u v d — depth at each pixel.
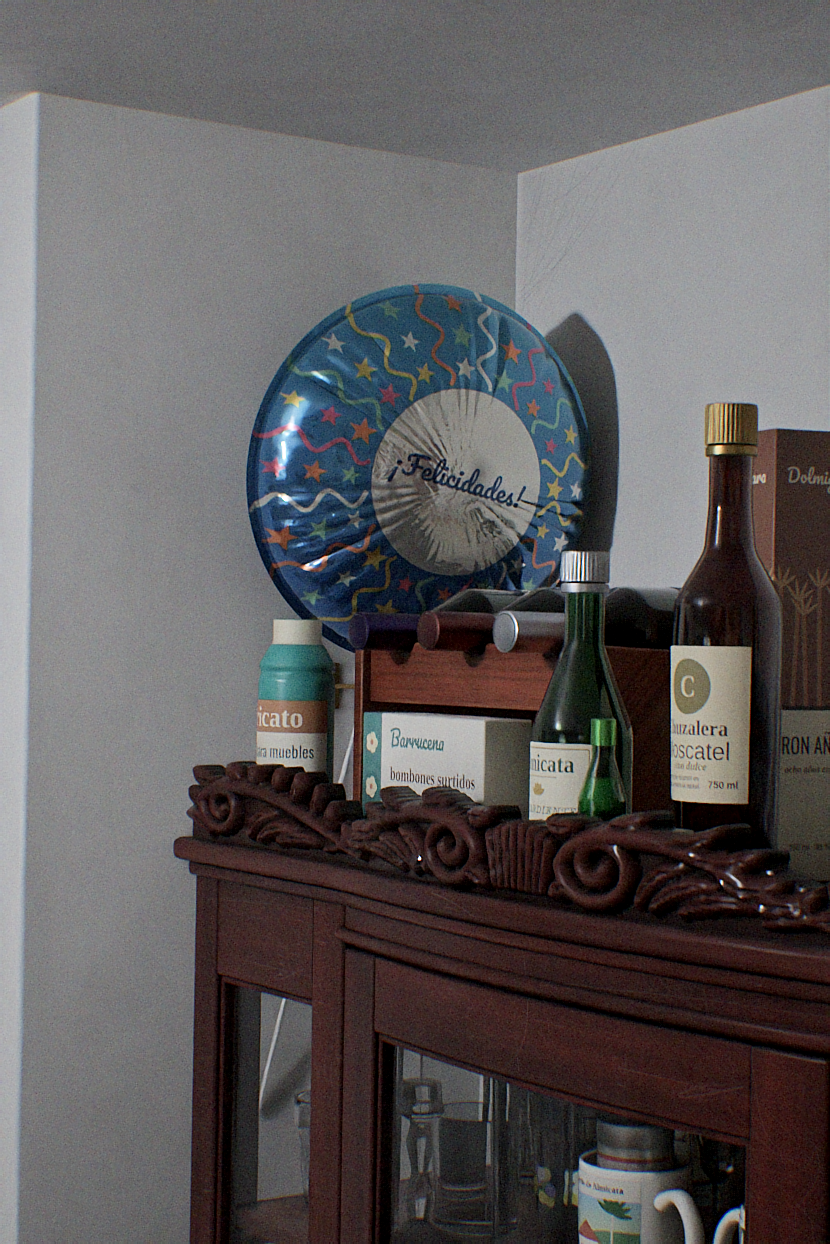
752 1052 1.204
